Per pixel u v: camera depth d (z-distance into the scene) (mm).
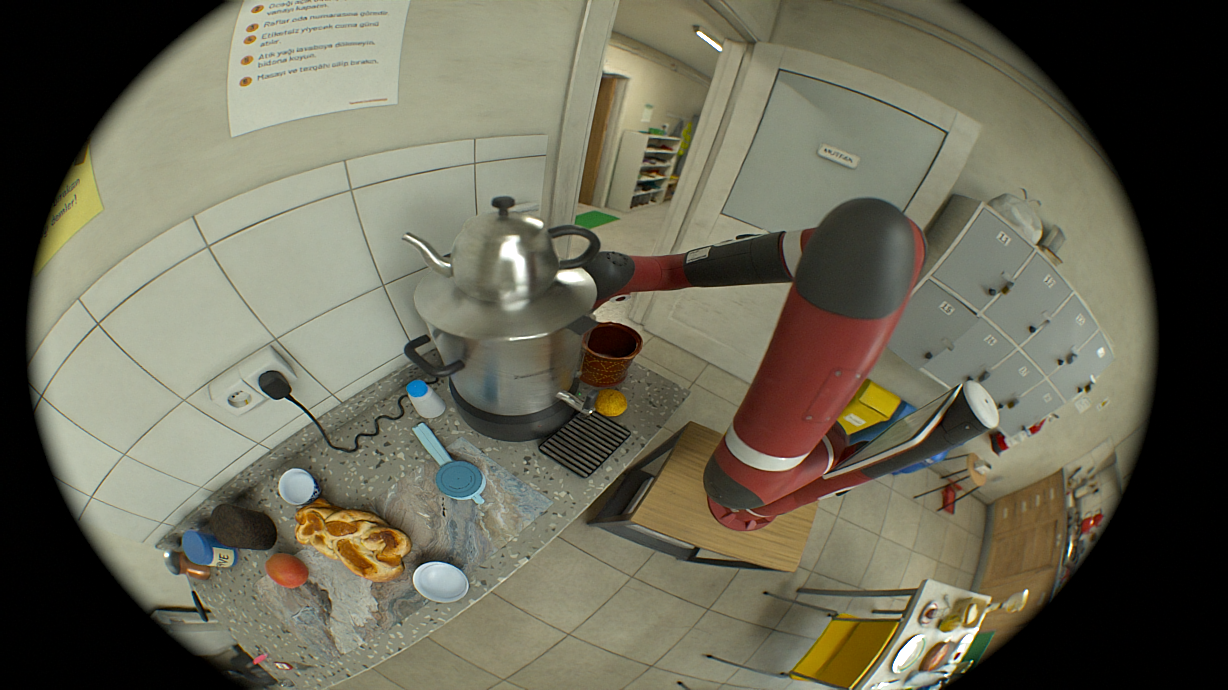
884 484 1355
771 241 377
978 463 956
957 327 752
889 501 1255
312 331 384
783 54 593
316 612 213
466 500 472
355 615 240
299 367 393
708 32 1283
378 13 108
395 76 215
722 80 843
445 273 322
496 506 473
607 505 1132
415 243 283
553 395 479
